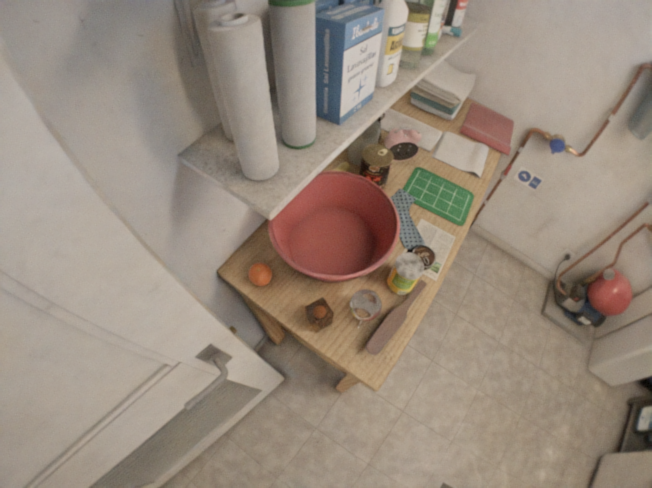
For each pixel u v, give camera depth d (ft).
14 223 0.506
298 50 1.138
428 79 3.649
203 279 2.603
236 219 2.572
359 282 2.656
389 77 1.965
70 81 0.892
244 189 1.491
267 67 1.848
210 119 1.717
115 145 1.262
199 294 2.667
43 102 0.835
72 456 1.260
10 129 0.393
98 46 0.907
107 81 1.041
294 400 4.708
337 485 3.978
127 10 0.907
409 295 2.483
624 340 3.998
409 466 4.112
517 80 3.629
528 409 4.465
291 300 2.564
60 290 0.724
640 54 2.033
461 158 3.512
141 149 1.413
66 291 0.746
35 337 0.755
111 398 1.347
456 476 3.966
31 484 1.037
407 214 3.038
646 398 3.668
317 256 2.772
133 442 1.841
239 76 0.984
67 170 0.562
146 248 0.946
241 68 0.959
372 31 1.426
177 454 3.202
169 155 1.602
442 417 4.519
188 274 2.371
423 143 3.598
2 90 0.333
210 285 2.758
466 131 3.737
